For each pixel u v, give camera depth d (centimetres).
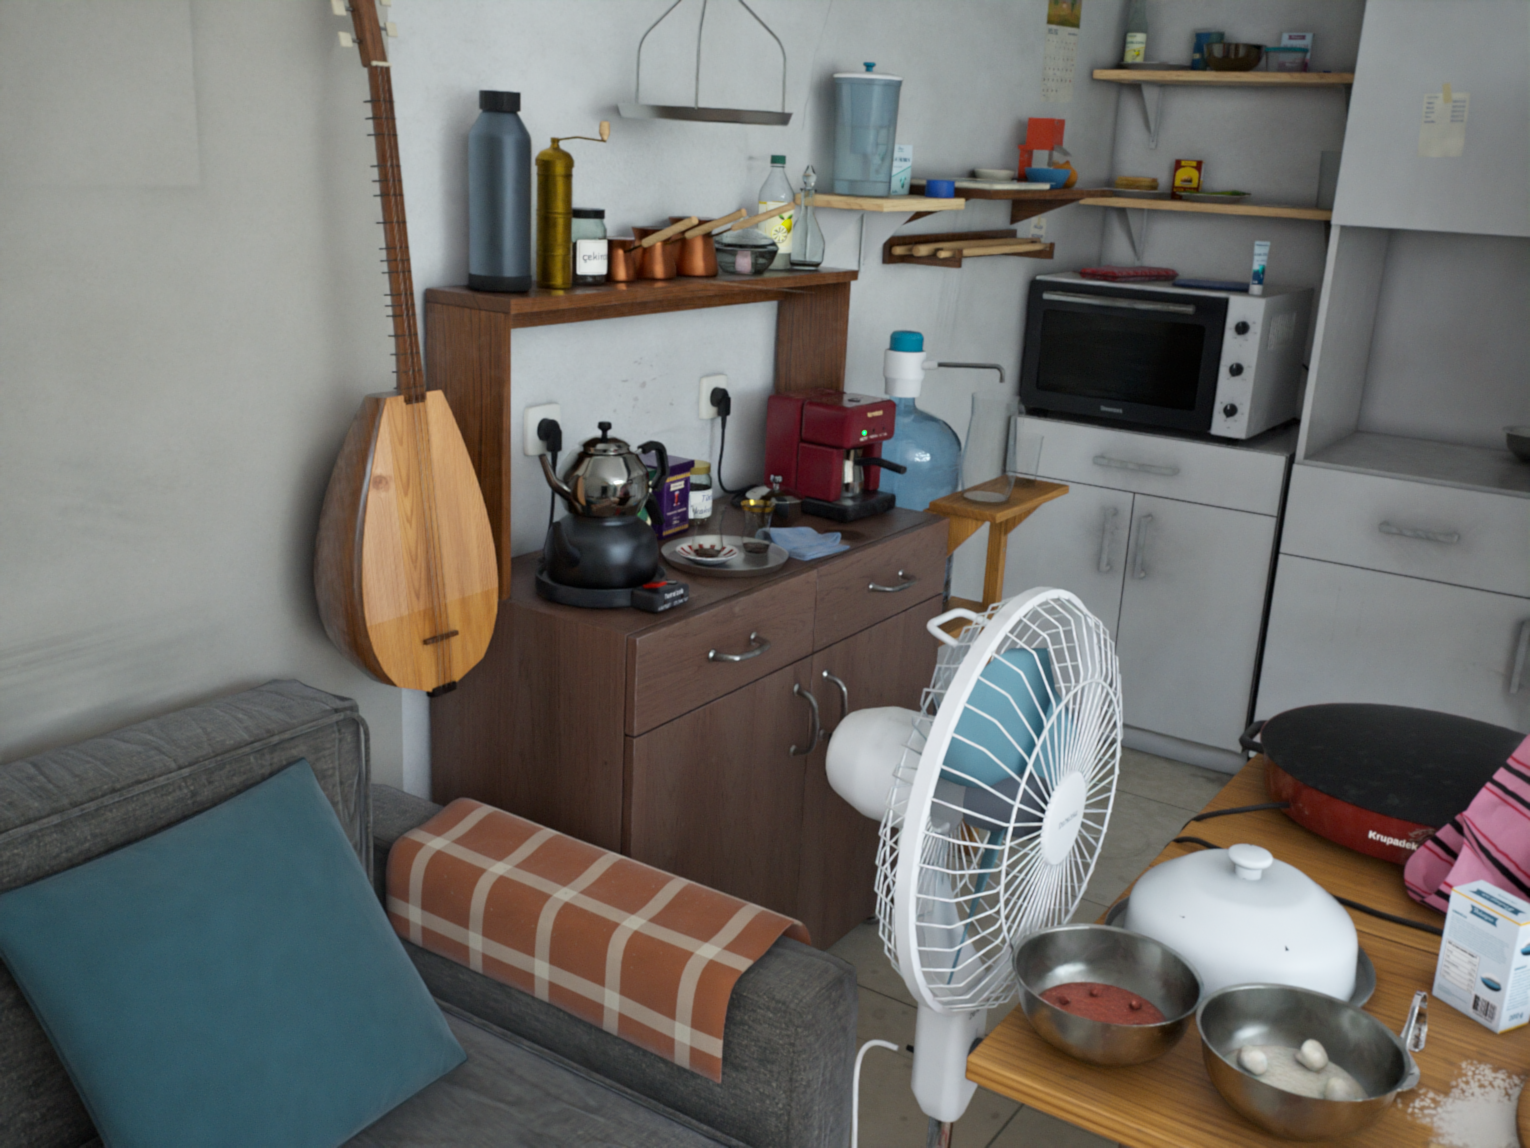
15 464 172.0
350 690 221.6
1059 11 377.0
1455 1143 119.9
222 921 161.4
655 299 235.4
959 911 315.3
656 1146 170.9
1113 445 384.6
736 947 176.8
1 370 168.5
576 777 220.6
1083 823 359.7
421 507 201.2
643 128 252.1
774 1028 170.5
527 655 221.0
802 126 291.6
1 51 161.9
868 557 261.3
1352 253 358.0
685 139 262.1
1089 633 149.5
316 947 168.1
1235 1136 119.3
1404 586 349.7
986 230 366.4
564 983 184.8
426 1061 174.5
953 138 344.0
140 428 184.3
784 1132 173.2
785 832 255.7
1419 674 352.0
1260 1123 117.0
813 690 254.1
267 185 192.6
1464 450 379.8
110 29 171.5
